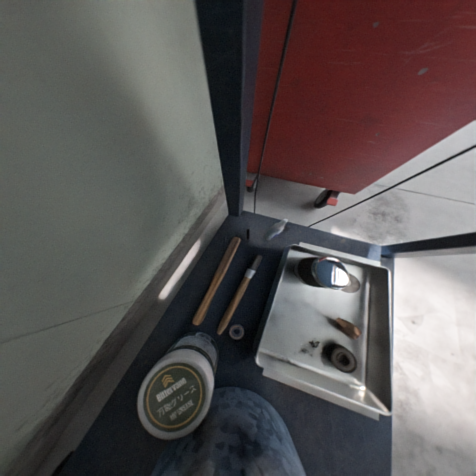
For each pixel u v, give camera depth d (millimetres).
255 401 212
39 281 151
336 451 202
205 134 288
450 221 560
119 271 249
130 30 126
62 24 96
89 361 290
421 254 271
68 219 149
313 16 176
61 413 285
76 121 122
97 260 201
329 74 218
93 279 209
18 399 191
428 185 647
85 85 117
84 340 250
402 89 209
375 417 188
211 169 379
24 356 172
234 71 101
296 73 228
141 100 159
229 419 178
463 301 432
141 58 142
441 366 366
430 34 164
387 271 276
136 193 207
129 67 137
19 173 108
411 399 339
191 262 499
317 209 595
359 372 237
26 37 87
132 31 127
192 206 379
